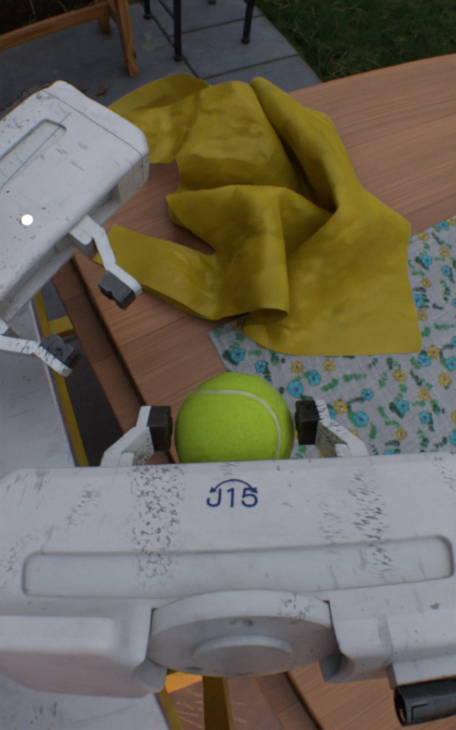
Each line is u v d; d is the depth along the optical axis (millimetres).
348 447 173
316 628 107
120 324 369
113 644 96
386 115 478
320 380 376
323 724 300
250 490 146
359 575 122
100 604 111
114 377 387
